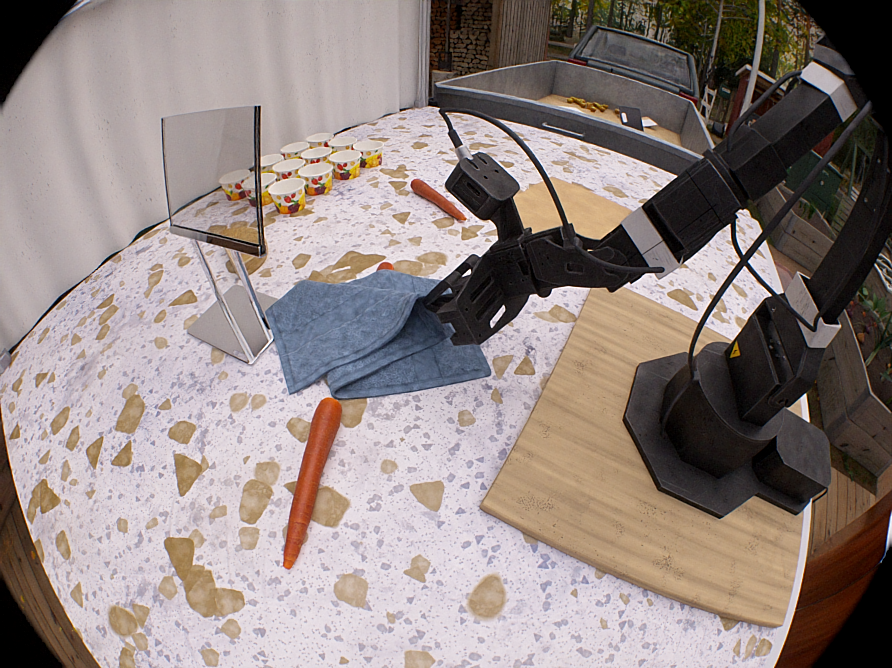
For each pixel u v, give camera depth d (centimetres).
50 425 31.7
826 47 6.2
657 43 283.0
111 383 37.7
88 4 18.0
